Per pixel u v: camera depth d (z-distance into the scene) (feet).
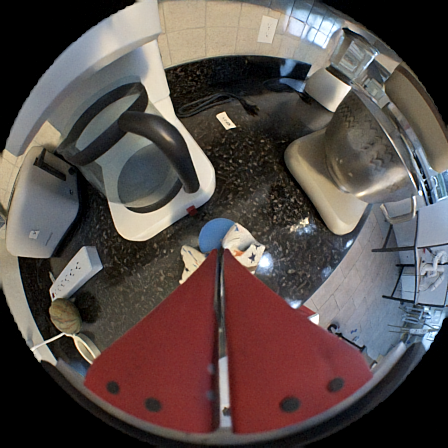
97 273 0.611
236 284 0.188
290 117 0.947
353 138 0.347
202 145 0.816
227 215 0.744
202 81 0.890
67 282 0.460
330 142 0.509
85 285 0.576
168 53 0.465
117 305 0.590
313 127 0.954
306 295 0.691
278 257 0.723
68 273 0.476
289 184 0.808
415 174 0.243
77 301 0.530
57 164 0.405
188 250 0.444
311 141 0.761
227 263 0.252
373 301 3.587
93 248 0.612
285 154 0.786
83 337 0.423
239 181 0.785
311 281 0.709
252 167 0.809
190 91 0.941
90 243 0.641
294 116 0.957
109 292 0.599
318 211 0.745
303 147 0.740
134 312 0.597
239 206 0.758
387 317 3.388
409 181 0.192
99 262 0.612
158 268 0.665
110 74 0.190
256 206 0.765
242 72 0.947
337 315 3.439
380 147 0.246
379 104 1.548
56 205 0.396
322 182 0.702
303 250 0.740
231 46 0.597
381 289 3.721
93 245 0.642
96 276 0.606
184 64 0.621
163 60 0.511
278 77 1.118
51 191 0.344
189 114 0.851
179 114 0.866
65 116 0.171
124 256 0.657
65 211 0.485
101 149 0.209
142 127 0.192
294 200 0.791
